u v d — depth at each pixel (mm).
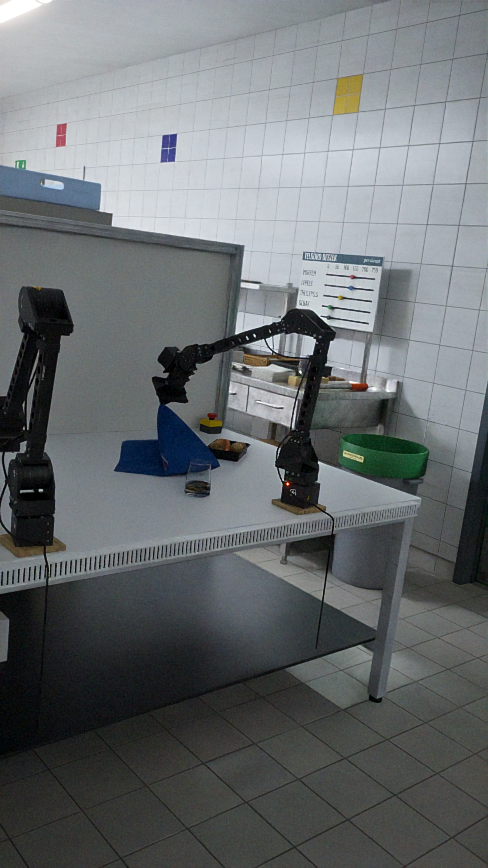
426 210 4052
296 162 4778
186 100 5621
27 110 7642
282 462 2315
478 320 3842
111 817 2051
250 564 3301
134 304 3051
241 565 3278
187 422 3348
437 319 4029
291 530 2216
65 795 2115
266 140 4980
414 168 4099
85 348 2961
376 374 4363
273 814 2132
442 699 2840
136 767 2265
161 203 5927
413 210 4116
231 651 2523
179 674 2344
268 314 5041
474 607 3725
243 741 2449
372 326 4192
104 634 2541
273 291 4994
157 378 2577
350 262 4294
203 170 5504
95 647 2450
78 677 2265
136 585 2955
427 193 4042
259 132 5028
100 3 4757
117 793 2146
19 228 2696
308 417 2292
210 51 5381
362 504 2473
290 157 4817
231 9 4598
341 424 4082
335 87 4503
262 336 2337
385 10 4200
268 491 2502
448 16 3898
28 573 1712
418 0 4033
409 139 4117
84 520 2030
